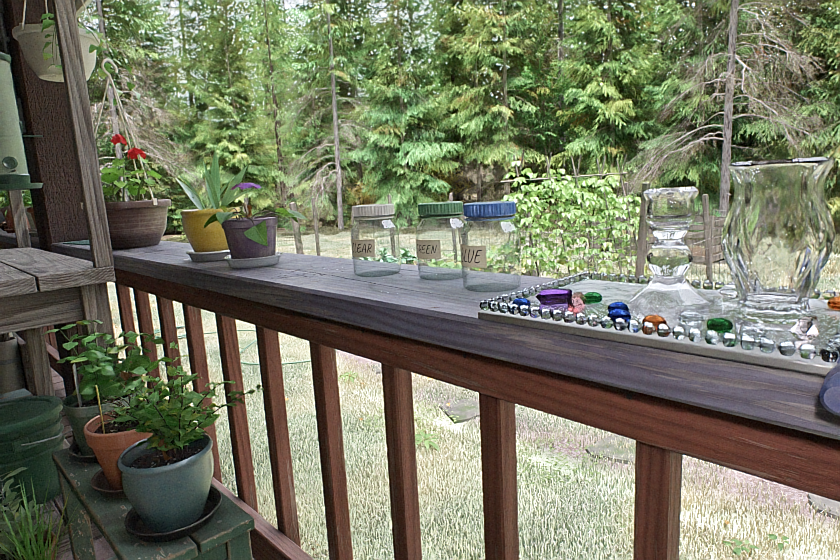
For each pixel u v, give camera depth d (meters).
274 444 1.244
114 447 0.883
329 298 0.741
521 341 0.518
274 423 1.236
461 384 0.724
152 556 0.754
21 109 1.977
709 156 18.266
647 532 0.606
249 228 1.017
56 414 1.275
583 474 3.409
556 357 0.492
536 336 0.504
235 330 1.378
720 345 0.404
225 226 1.025
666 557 0.597
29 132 1.958
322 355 1.047
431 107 23.602
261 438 4.305
